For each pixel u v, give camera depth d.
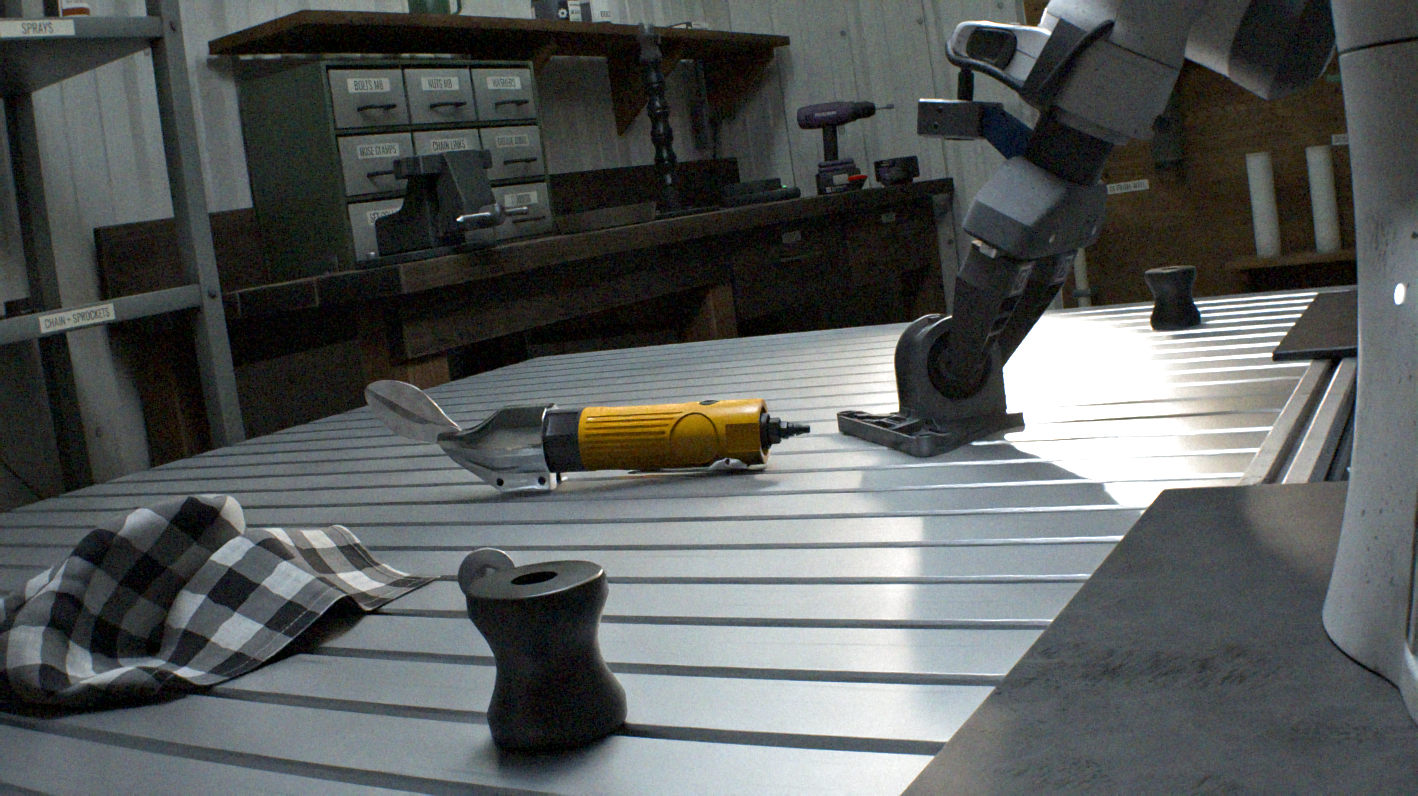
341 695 0.544
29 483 2.131
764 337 1.703
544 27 2.938
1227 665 0.333
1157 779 0.279
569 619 0.451
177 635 0.626
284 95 2.444
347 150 2.437
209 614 0.627
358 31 2.527
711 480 0.870
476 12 3.178
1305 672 0.319
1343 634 0.326
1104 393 0.964
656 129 2.912
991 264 0.829
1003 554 0.605
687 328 2.781
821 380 1.246
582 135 3.507
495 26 2.794
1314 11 0.812
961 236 3.855
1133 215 3.591
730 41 3.655
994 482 0.745
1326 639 0.337
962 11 3.744
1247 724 0.296
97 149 2.271
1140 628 0.372
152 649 0.642
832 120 3.655
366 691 0.545
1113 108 0.798
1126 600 0.397
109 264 2.238
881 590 0.581
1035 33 0.814
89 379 2.244
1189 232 3.527
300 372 2.666
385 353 2.011
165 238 2.343
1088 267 3.677
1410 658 0.287
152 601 0.642
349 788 0.444
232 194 2.535
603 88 3.614
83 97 2.246
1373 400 0.316
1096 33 0.782
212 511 0.650
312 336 2.603
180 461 1.365
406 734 0.489
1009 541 0.627
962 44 0.845
